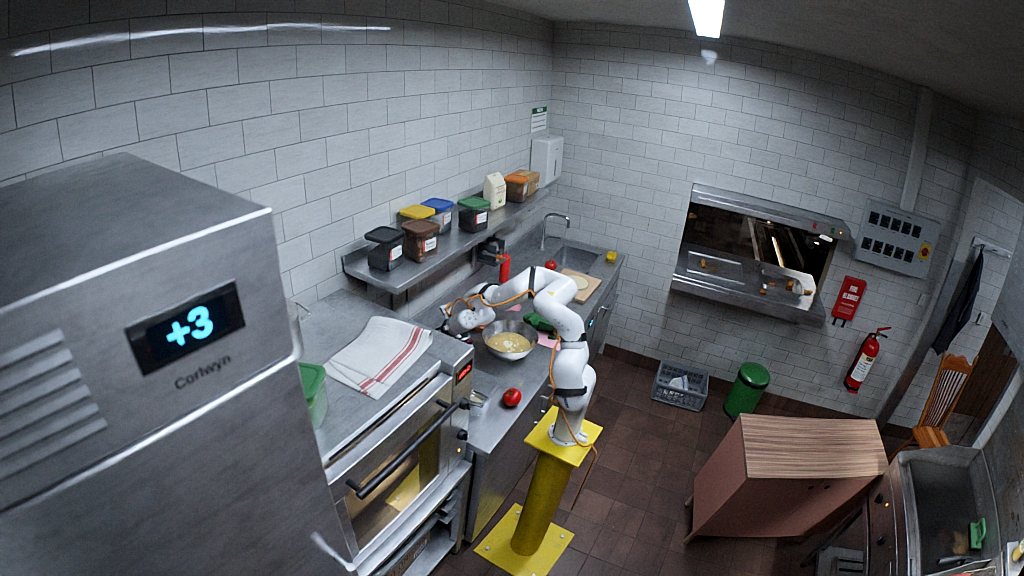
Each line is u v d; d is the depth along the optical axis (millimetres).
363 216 1565
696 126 2242
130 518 316
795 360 2100
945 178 1140
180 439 371
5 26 506
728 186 2210
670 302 2653
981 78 447
